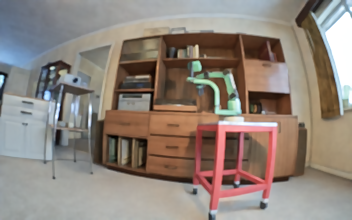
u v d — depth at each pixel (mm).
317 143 1280
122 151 1503
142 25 2225
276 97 1525
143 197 946
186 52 1820
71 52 2535
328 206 431
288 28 1722
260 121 1219
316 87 1351
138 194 986
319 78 1130
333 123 1007
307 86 1548
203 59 1654
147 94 1622
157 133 1390
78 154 1884
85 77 5382
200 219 685
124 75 1907
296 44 1661
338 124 917
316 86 1350
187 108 1394
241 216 670
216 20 1978
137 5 1856
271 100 1629
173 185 1245
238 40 1561
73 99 7036
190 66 982
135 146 1511
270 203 756
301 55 1623
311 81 1457
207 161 1260
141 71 1996
